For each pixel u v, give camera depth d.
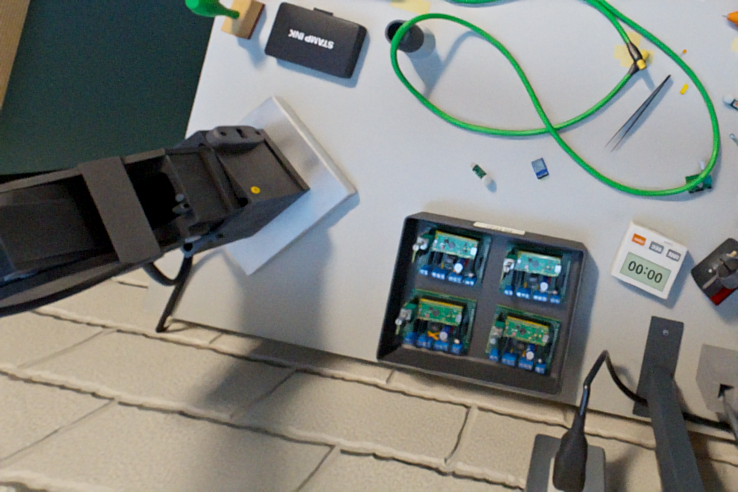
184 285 0.416
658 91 0.414
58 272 0.242
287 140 0.407
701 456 0.405
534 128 0.422
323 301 0.415
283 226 0.404
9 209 0.230
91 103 0.666
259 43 0.426
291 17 0.412
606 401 0.410
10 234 0.225
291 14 0.412
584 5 0.427
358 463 0.323
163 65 0.762
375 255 0.417
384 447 0.342
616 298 0.414
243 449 0.315
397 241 0.417
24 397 0.320
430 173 0.420
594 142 0.421
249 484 0.291
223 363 0.396
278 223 0.404
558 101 0.423
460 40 0.426
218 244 0.360
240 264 0.402
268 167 0.380
